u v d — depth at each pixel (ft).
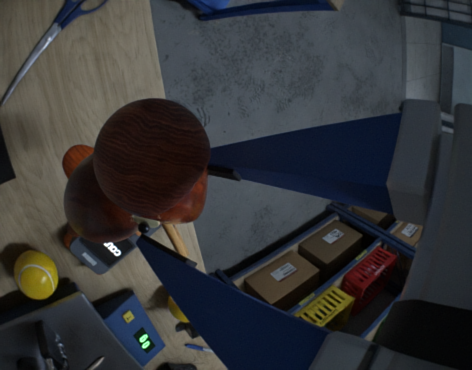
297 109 5.623
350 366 0.164
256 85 4.874
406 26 6.932
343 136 0.281
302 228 7.257
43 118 0.899
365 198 0.266
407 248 5.776
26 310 1.002
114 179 0.246
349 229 6.793
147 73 1.071
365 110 7.001
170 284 0.319
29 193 0.961
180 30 3.759
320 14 4.997
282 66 5.014
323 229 6.938
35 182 0.964
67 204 0.403
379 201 0.256
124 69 1.011
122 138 0.239
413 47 7.547
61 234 1.103
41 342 0.872
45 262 0.965
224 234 5.802
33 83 0.823
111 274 1.322
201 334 0.260
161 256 0.353
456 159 0.165
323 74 5.664
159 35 3.627
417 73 8.222
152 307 1.553
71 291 1.113
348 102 6.468
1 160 0.696
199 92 4.351
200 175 0.275
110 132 0.245
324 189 0.294
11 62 0.735
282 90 5.231
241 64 4.548
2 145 0.683
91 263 1.131
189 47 3.952
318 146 0.294
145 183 0.245
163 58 3.812
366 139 0.262
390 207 0.255
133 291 1.385
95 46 0.907
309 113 5.854
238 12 3.082
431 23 7.938
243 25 4.258
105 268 1.180
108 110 1.042
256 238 6.394
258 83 4.880
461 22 4.996
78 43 0.864
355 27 5.684
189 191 0.273
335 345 0.179
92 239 0.431
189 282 0.304
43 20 0.741
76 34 0.843
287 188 0.341
